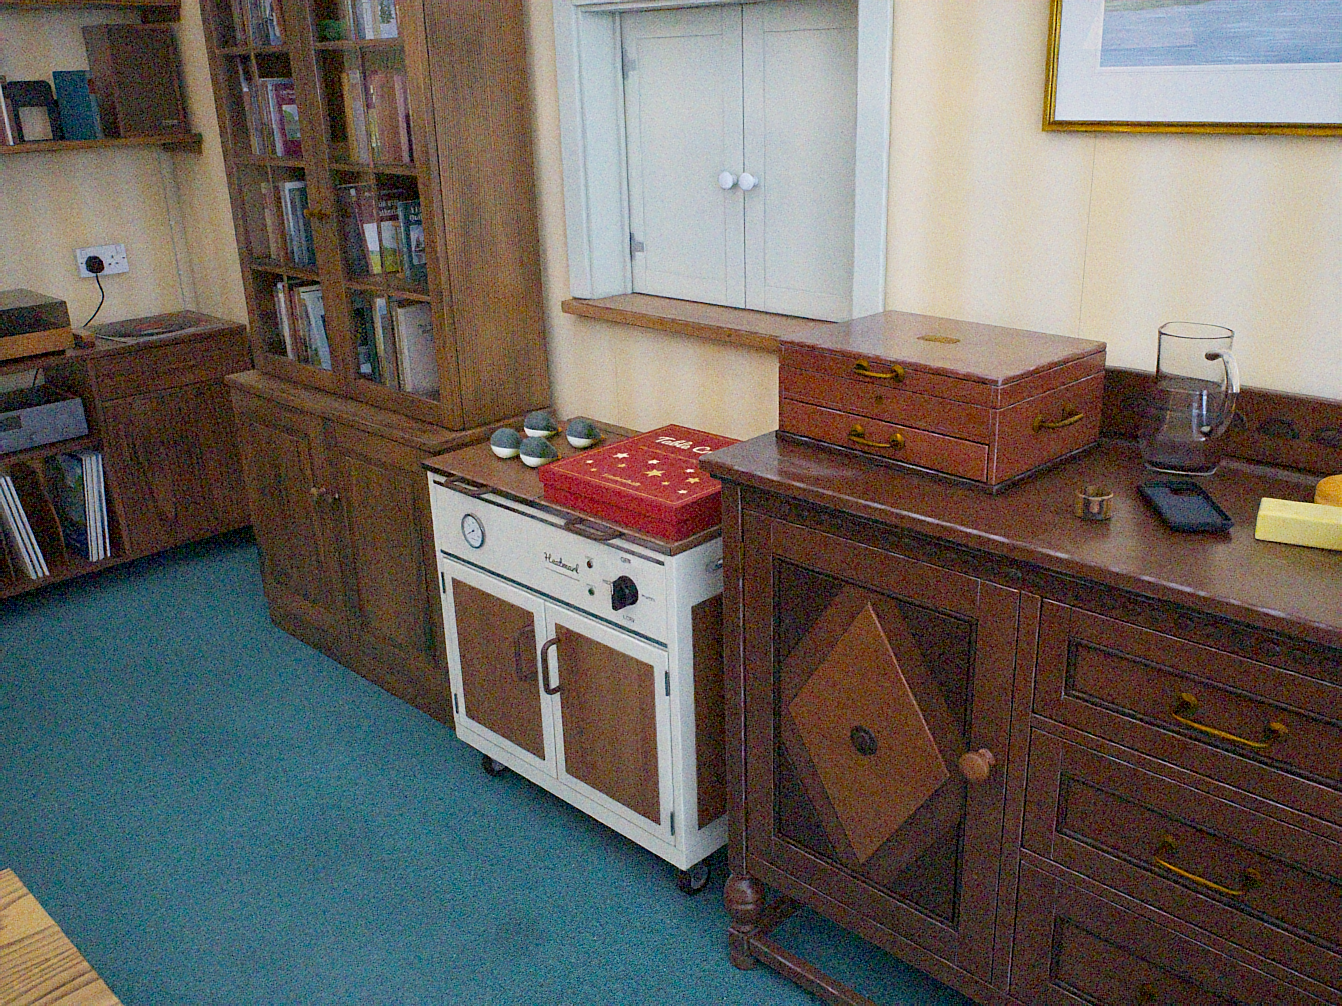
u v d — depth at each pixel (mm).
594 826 2465
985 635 1520
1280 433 1630
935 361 1612
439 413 2633
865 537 1613
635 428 2636
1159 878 1438
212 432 3729
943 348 1681
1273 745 1301
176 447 3657
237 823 2513
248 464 3215
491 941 2151
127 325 3717
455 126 2432
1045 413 1618
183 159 3806
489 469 2316
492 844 2419
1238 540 1404
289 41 2651
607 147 2536
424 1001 2017
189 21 3538
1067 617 1429
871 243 2053
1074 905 1537
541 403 2759
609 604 2091
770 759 1871
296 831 2480
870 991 2008
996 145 1862
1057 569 1392
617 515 2024
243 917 2232
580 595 2144
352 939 2167
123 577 3769
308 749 2779
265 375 3146
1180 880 1420
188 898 2288
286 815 2535
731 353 2374
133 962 2127
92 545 3570
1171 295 1735
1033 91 1797
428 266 2511
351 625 3046
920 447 1639
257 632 3369
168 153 3854
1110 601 1379
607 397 2674
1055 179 1810
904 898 1753
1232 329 1688
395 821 2503
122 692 3064
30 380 3711
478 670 2453
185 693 3049
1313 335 1616
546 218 2654
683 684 2028
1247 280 1656
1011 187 1863
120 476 3555
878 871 1780
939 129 1923
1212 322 1705
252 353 3836
